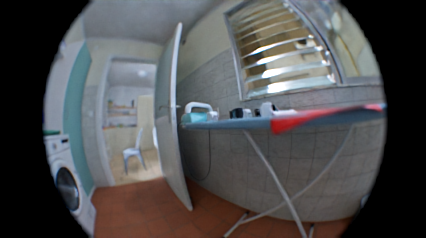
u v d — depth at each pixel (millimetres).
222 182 844
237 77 708
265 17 2461
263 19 2566
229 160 781
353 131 141
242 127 242
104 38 493
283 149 484
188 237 336
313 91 341
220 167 857
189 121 509
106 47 604
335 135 245
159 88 1071
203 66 972
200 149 1060
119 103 2477
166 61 897
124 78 2088
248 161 656
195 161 1154
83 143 442
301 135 407
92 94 592
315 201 244
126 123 2668
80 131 401
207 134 963
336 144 234
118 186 720
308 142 373
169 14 756
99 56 553
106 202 329
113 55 754
